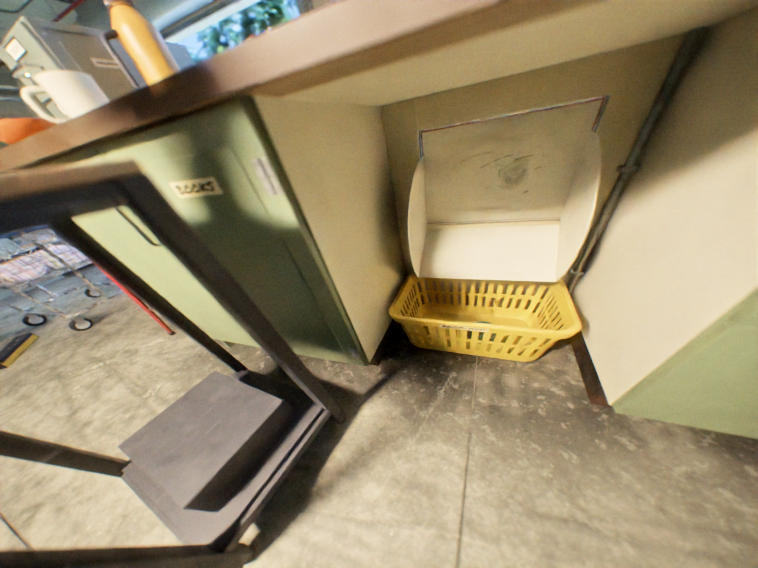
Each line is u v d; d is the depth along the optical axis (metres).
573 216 0.631
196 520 0.479
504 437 0.634
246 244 0.509
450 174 0.747
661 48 0.461
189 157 0.391
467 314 1.055
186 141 0.373
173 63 0.559
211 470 0.469
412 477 0.592
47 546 0.592
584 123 0.578
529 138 0.629
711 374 0.398
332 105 0.470
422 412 0.725
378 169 0.693
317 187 0.458
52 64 0.501
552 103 0.557
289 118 0.377
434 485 0.572
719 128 0.383
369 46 0.220
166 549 0.369
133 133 0.393
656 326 0.462
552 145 0.625
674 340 0.417
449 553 0.478
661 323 0.450
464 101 0.600
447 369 0.839
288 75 0.267
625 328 0.554
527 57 0.398
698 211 0.402
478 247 0.809
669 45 0.456
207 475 0.462
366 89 0.411
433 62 0.322
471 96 0.589
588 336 0.724
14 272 1.289
